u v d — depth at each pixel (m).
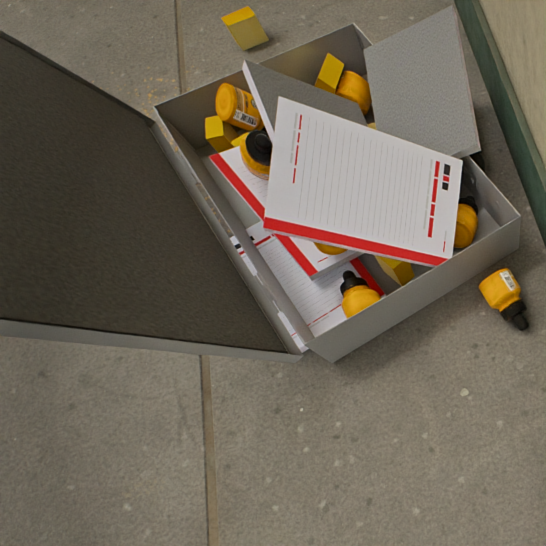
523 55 0.477
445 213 0.502
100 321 0.292
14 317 0.248
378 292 0.532
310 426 0.493
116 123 0.488
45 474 0.475
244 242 0.507
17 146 0.339
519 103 0.547
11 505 0.464
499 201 0.534
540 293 0.553
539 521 0.458
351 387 0.508
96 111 0.470
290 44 0.703
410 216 0.484
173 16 0.724
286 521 0.458
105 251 0.340
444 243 0.501
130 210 0.400
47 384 0.510
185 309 0.366
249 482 0.472
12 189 0.307
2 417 0.496
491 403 0.502
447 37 0.542
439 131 0.534
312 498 0.466
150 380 0.511
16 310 0.251
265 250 0.554
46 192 0.332
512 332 0.533
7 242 0.276
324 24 0.719
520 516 0.460
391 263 0.505
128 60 0.689
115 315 0.305
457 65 0.534
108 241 0.350
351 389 0.508
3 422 0.494
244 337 0.403
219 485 0.471
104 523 0.459
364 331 0.496
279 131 0.429
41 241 0.298
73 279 0.298
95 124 0.451
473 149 0.523
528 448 0.484
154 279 0.362
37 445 0.486
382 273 0.556
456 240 0.549
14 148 0.335
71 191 0.355
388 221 0.473
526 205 0.600
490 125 0.650
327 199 0.446
